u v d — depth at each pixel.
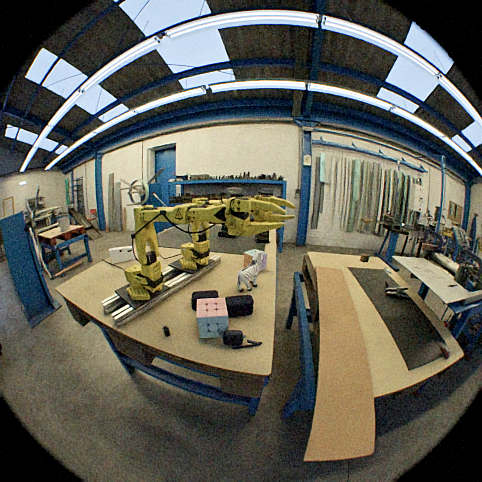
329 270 1.102
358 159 2.836
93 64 1.058
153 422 0.577
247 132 3.347
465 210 1.980
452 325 0.742
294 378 0.962
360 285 0.908
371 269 1.104
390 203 2.901
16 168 2.081
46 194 4.126
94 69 1.179
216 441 0.530
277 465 0.358
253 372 0.280
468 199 1.790
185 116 3.271
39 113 1.270
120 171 4.297
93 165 4.468
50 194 4.355
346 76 1.599
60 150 3.559
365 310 0.687
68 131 2.630
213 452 0.455
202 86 2.045
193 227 0.564
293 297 1.347
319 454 0.159
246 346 0.343
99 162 4.230
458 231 0.643
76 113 2.165
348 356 0.452
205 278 0.635
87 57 0.796
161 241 1.035
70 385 0.546
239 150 3.515
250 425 0.643
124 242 3.763
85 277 0.556
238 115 3.070
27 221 0.934
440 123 1.151
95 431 0.328
